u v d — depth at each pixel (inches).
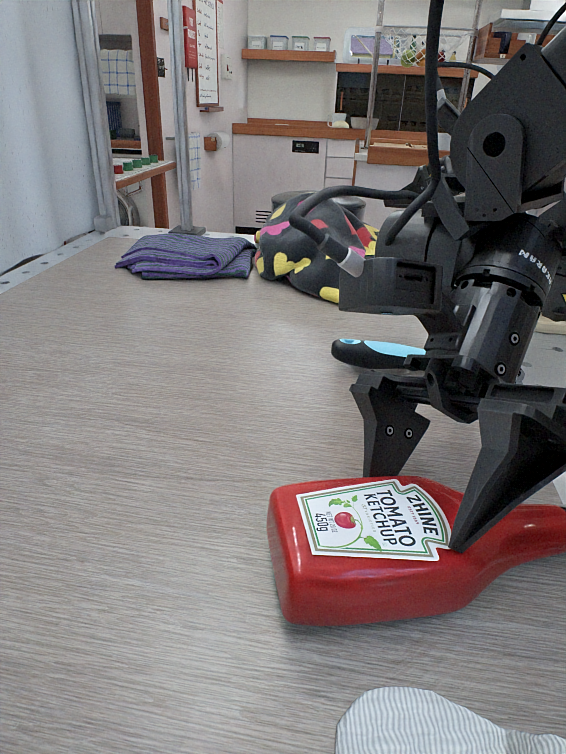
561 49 9.45
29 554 11.81
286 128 153.86
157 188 103.62
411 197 14.06
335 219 28.92
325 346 22.38
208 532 12.66
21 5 28.56
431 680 9.56
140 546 12.18
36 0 30.38
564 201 21.91
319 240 9.97
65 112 34.55
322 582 9.41
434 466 15.30
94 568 11.55
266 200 166.36
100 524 12.74
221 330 23.47
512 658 9.99
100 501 13.46
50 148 33.60
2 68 28.03
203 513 13.23
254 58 157.78
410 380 12.83
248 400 18.21
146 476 14.41
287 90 170.52
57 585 11.10
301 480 14.52
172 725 8.69
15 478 14.10
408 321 25.29
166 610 10.69
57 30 32.40
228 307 26.02
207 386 18.96
